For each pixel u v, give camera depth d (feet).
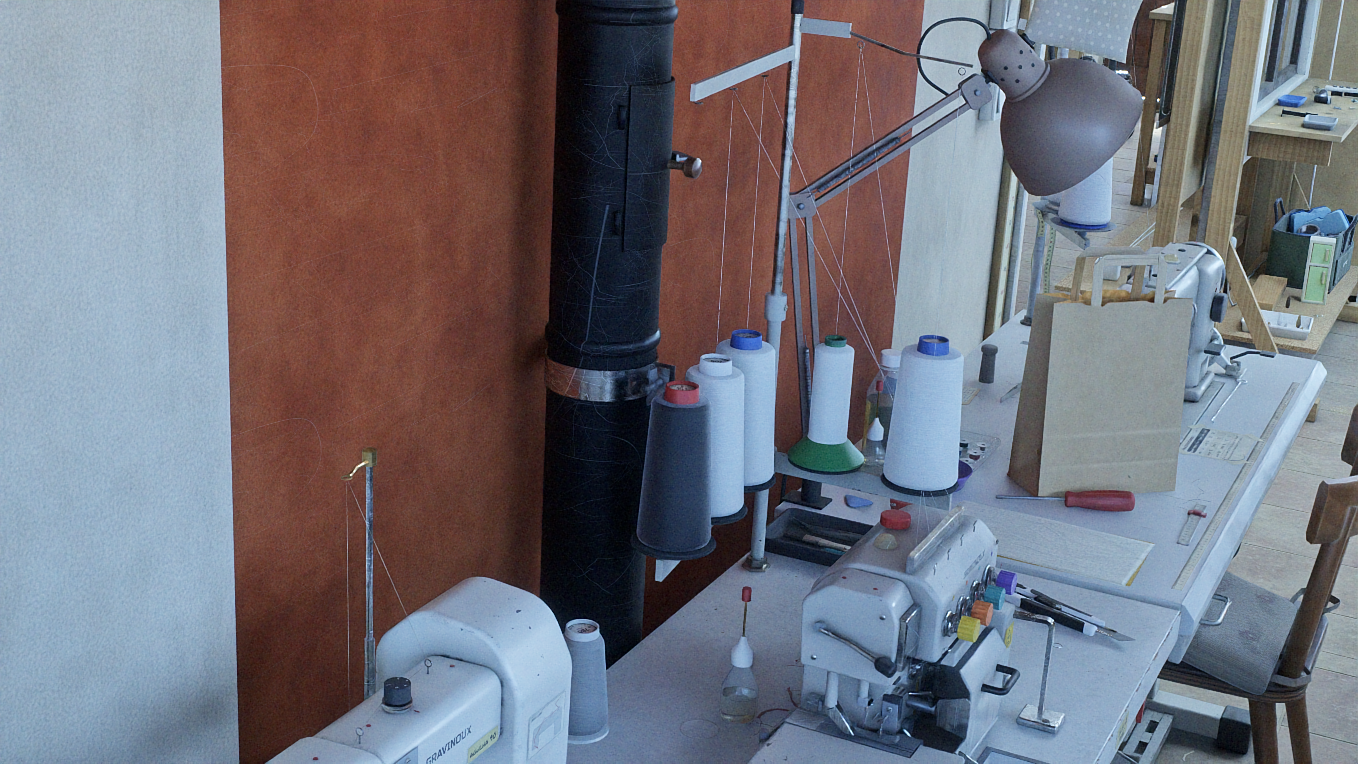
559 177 6.181
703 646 6.687
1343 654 12.667
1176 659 7.639
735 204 8.137
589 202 6.118
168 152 4.582
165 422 4.767
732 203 8.104
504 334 6.486
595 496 6.448
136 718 4.888
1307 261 19.037
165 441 4.781
